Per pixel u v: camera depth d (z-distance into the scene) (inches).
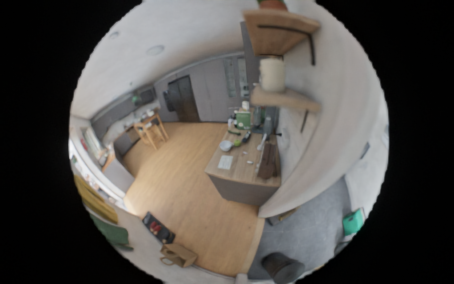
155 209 37.00
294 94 11.46
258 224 31.94
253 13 3.08
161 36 18.09
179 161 76.93
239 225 33.17
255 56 24.65
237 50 74.53
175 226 30.37
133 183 51.06
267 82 11.56
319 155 7.31
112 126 70.31
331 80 4.26
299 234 18.48
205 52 69.09
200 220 36.19
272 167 19.26
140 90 117.10
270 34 7.47
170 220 33.11
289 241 17.43
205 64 82.11
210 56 87.87
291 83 17.45
